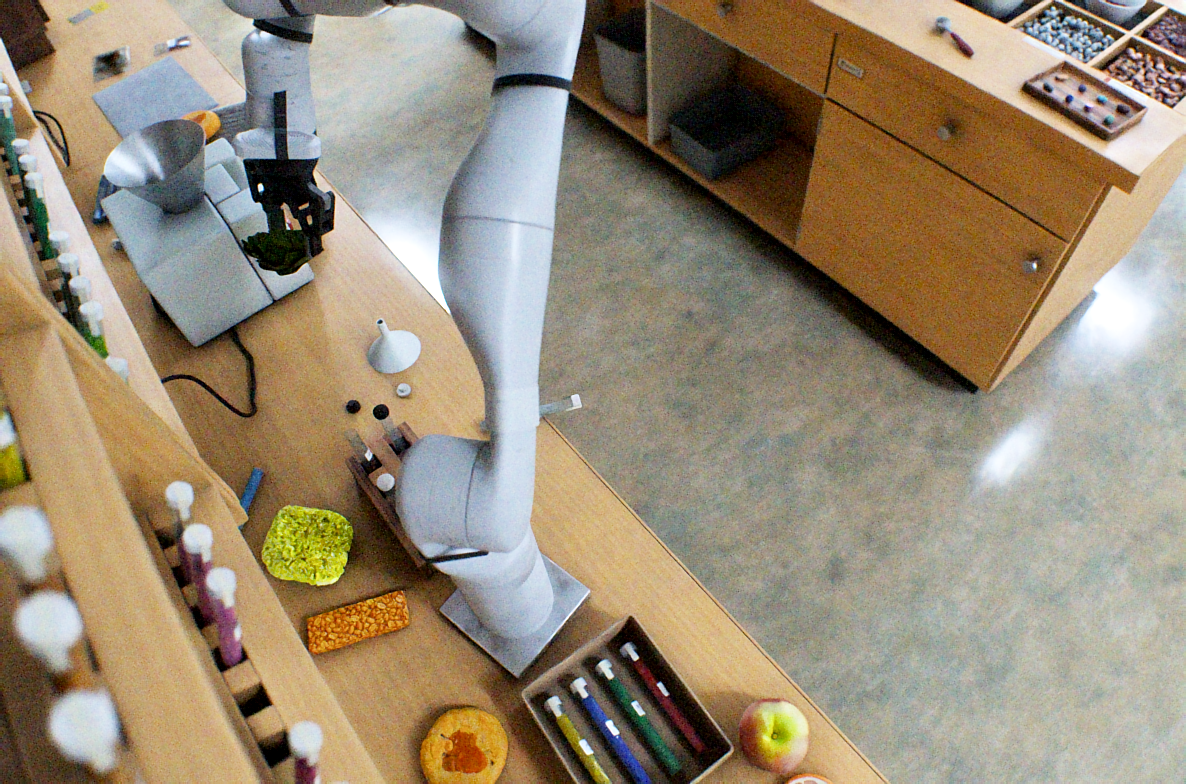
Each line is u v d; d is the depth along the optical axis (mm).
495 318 581
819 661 1674
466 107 2958
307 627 866
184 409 1075
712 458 1993
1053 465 1916
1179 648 1619
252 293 1135
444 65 3146
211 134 1427
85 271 810
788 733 723
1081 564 1757
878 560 1803
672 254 2428
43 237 798
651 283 2361
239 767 304
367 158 2810
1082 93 1384
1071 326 2174
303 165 852
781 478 1947
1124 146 1298
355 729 809
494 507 588
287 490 989
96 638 328
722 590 1786
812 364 2149
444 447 616
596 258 2437
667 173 2658
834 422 2034
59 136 1511
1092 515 1828
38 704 301
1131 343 2125
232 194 1081
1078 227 1447
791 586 1780
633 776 754
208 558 514
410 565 919
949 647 1670
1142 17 1619
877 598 1749
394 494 933
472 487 591
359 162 2799
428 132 2879
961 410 2031
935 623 1705
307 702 533
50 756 287
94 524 369
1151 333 2141
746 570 1811
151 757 298
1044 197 1473
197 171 1018
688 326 2254
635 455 2012
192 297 1070
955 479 1913
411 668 846
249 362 1119
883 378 2107
